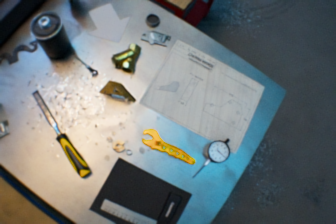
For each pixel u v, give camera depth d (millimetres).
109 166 606
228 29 1750
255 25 1794
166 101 663
